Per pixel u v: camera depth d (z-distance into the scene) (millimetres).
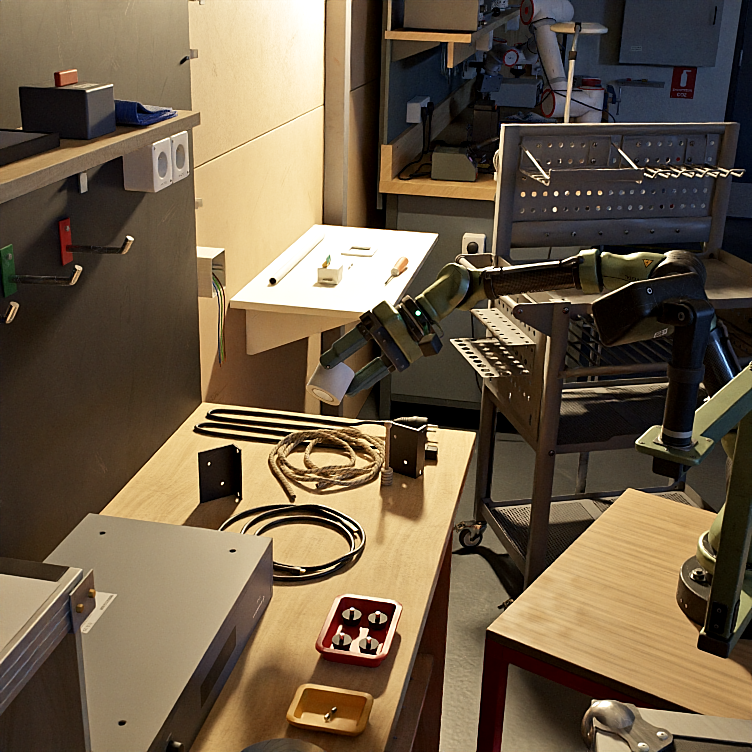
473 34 3411
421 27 3408
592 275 1465
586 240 2829
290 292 2444
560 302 2421
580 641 1508
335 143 3067
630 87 7085
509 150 2685
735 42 6855
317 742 1170
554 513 3042
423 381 3847
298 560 1519
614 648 1495
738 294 2640
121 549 1365
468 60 5449
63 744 920
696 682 1429
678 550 1749
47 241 1388
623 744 889
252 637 1345
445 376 3822
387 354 1559
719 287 2693
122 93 1561
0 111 1247
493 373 2562
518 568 2778
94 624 1213
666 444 1021
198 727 1174
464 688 2520
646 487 3511
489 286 1530
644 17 6775
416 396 3875
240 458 1655
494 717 1570
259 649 1323
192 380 1976
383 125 3521
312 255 2749
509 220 2755
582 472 3124
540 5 4453
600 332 1029
